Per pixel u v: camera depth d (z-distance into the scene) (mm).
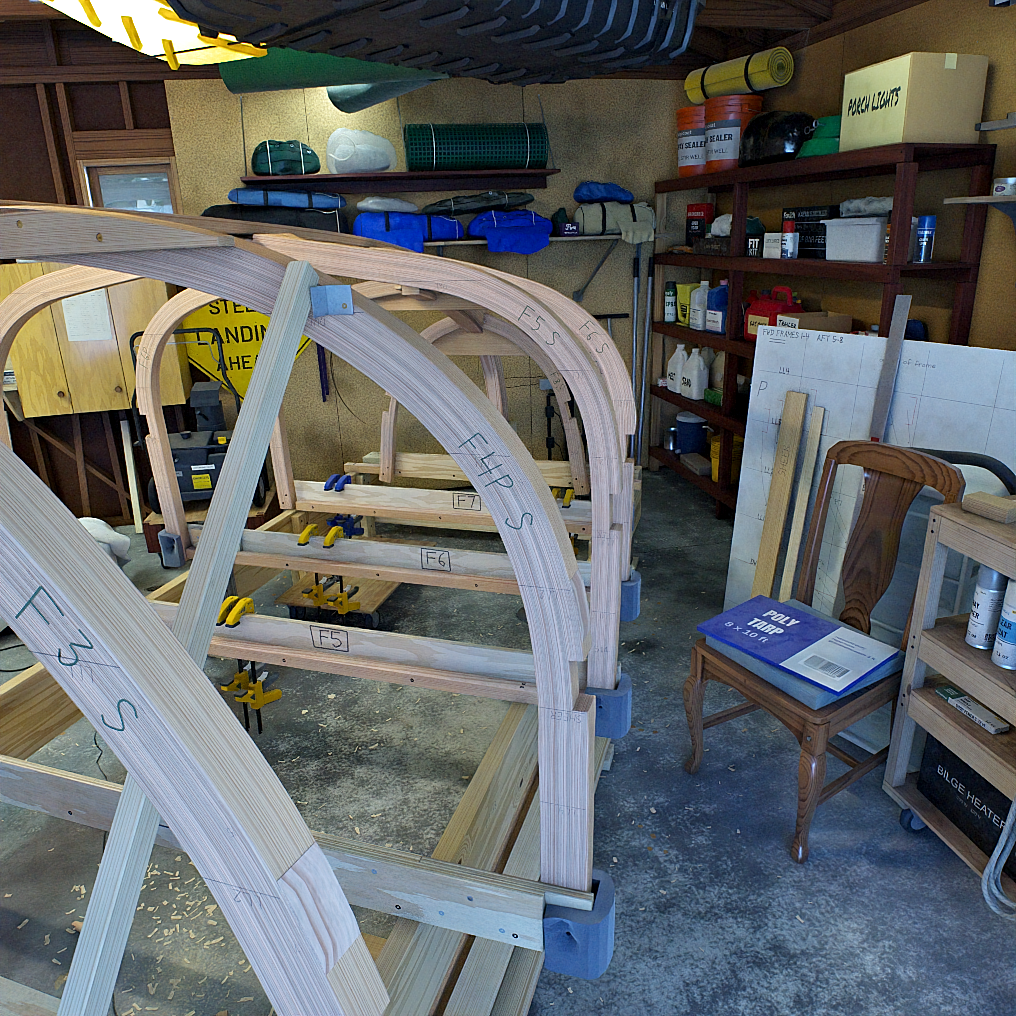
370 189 4238
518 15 1825
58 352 3907
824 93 3587
